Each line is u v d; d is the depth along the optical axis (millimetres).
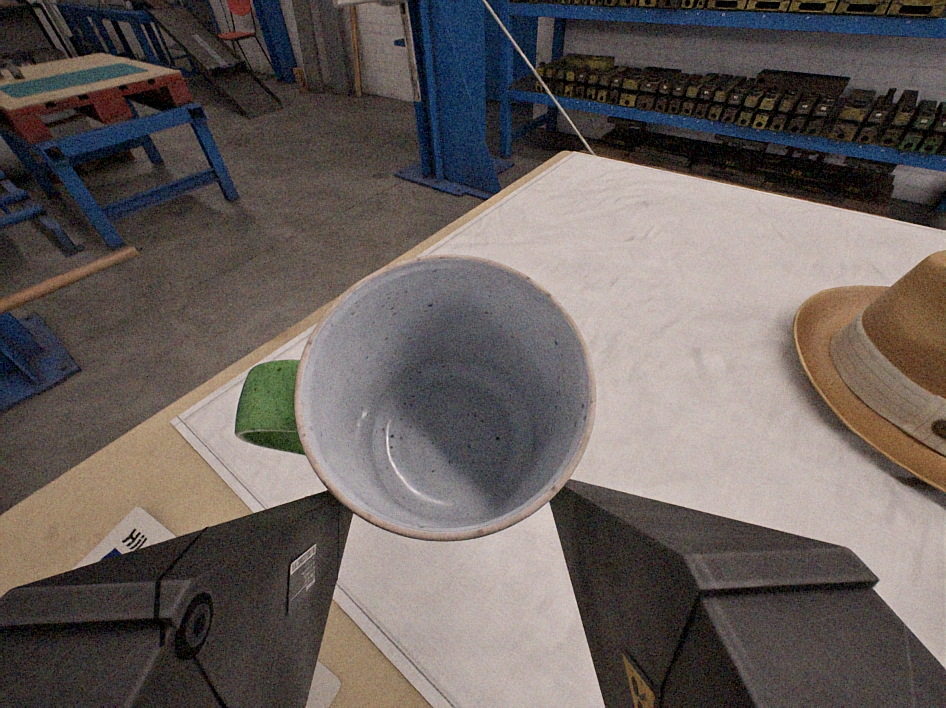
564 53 3052
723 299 486
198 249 2346
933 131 1742
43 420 1530
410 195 2705
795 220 602
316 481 347
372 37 4055
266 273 2143
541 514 319
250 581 76
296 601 96
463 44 2416
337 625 274
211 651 64
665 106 2233
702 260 543
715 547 65
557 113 3332
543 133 3398
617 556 88
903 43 2053
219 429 389
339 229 2432
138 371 1685
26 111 1962
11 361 1676
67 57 5981
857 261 526
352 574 295
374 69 4268
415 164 3014
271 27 4608
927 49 2020
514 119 3679
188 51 4047
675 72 2330
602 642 99
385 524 101
